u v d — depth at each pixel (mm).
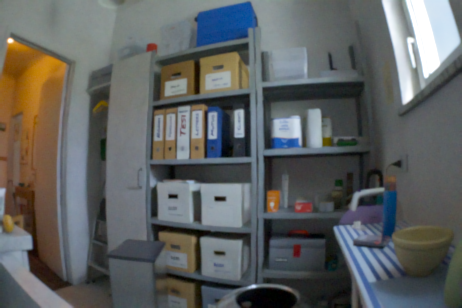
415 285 308
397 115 1049
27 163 3469
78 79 2324
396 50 974
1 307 340
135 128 2009
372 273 422
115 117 2107
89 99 2502
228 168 2134
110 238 2036
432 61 889
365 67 1420
